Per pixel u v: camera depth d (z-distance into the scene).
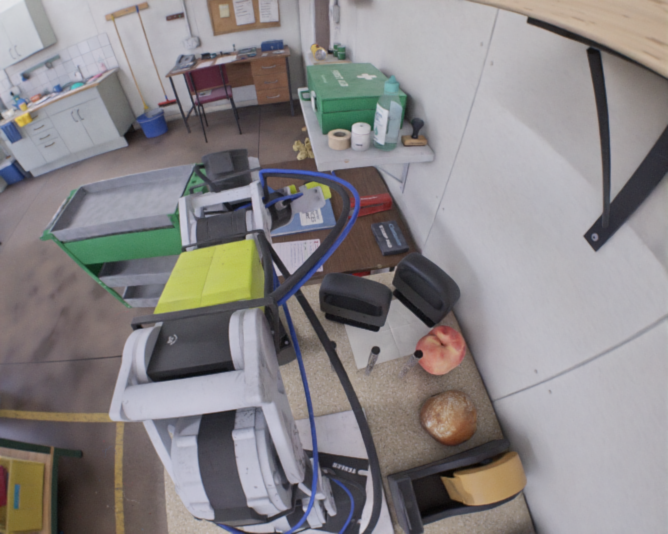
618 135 0.184
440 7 0.382
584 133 0.221
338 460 0.395
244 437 0.131
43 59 1.948
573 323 0.278
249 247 0.214
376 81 0.595
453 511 0.318
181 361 0.127
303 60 2.917
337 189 0.225
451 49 0.398
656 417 0.163
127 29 2.144
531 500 0.338
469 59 0.364
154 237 1.027
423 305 0.525
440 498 0.358
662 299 0.167
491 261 0.432
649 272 0.179
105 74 2.281
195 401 0.109
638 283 0.191
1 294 1.540
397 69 0.625
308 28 2.052
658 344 0.170
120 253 1.073
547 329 0.322
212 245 0.229
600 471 0.219
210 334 0.142
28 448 0.694
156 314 0.142
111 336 1.419
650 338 0.179
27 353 1.280
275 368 0.154
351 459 0.396
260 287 0.211
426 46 0.469
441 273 0.468
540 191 0.303
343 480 0.300
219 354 0.131
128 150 2.785
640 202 0.176
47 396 1.140
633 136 0.170
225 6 2.293
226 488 0.116
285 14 2.531
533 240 0.331
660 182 0.155
